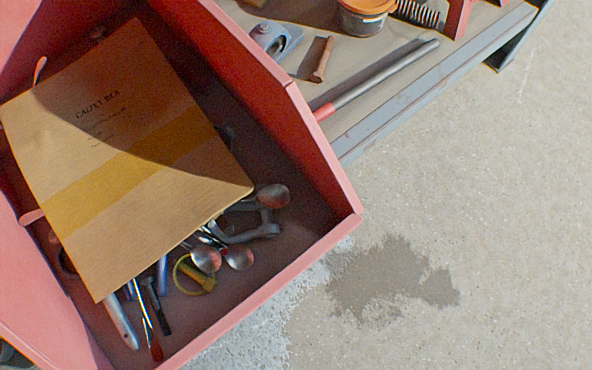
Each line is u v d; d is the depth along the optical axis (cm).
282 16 64.1
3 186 45.4
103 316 43.2
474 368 67.6
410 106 58.7
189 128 45.1
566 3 91.8
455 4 58.4
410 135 81.1
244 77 40.2
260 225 45.8
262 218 44.5
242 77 40.8
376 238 75.3
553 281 71.4
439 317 70.7
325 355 69.6
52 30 49.9
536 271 72.2
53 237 45.8
